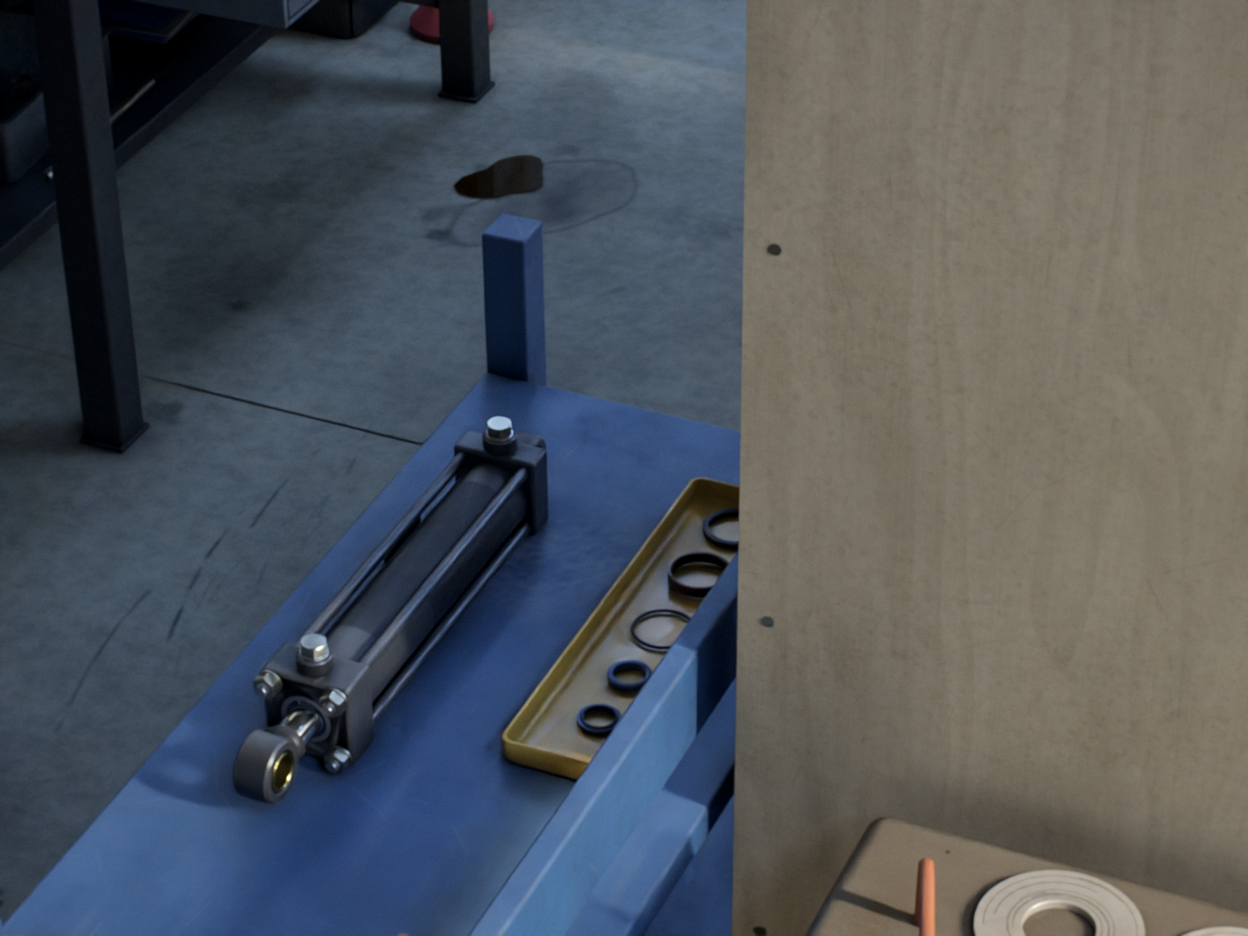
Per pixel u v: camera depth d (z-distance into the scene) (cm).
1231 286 186.0
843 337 199.8
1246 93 178.8
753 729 221.1
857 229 195.0
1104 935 201.9
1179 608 200.2
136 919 218.4
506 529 250.5
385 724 235.9
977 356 196.3
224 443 455.4
